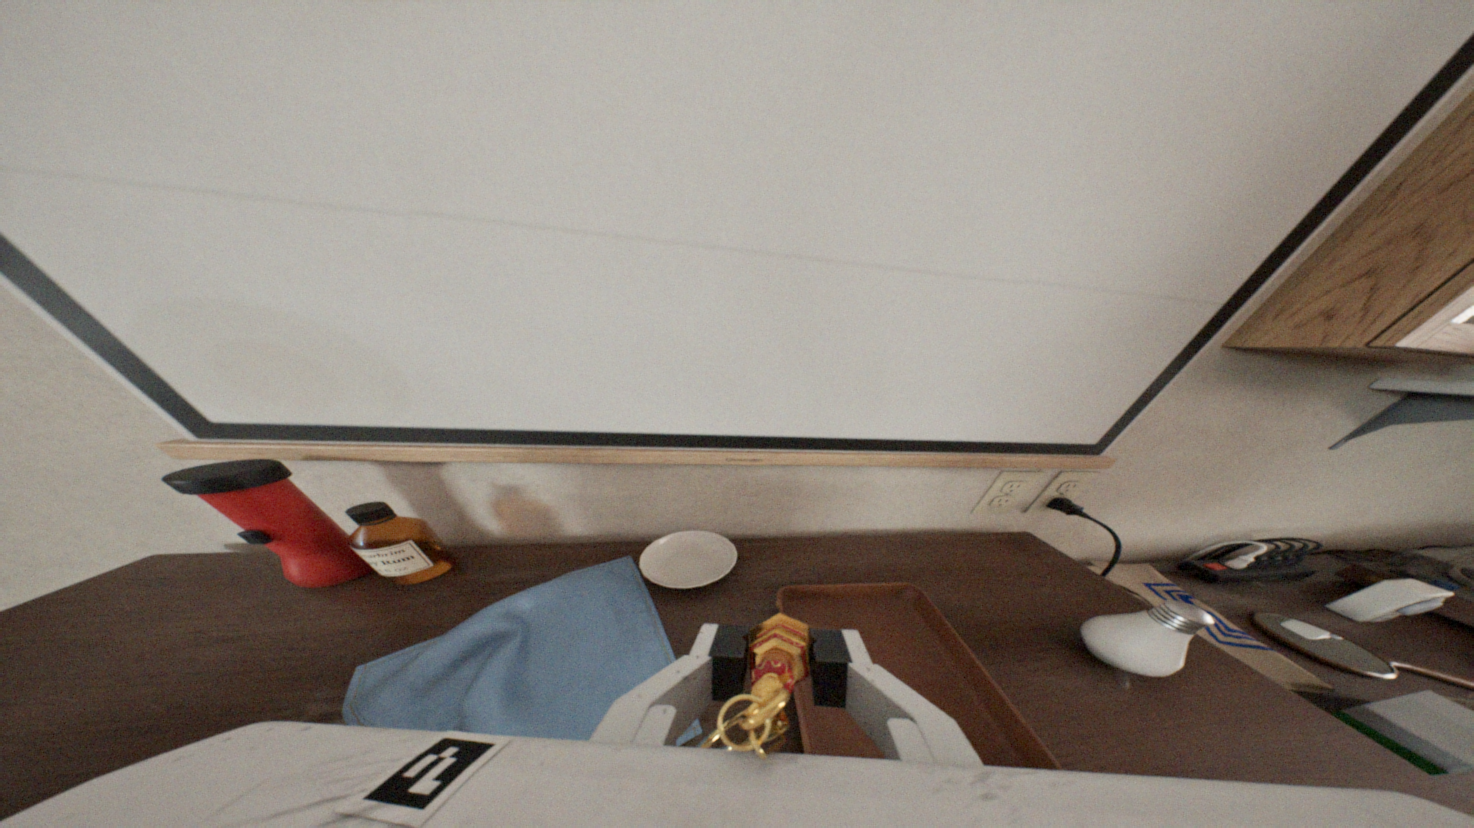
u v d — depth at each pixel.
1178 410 0.411
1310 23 0.197
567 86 0.179
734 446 0.347
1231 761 0.219
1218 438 0.454
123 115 0.168
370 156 0.187
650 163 0.202
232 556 0.339
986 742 0.218
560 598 0.312
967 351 0.309
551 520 0.404
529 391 0.284
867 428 0.353
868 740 0.214
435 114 0.180
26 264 0.198
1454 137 0.244
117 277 0.207
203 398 0.257
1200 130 0.224
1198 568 0.587
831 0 0.171
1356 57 0.209
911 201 0.230
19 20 0.148
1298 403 0.428
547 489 0.373
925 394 0.334
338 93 0.171
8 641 0.241
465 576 0.334
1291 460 0.508
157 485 0.314
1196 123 0.221
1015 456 0.403
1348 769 0.219
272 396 0.262
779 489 0.416
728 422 0.328
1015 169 0.225
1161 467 0.481
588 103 0.184
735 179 0.212
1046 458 0.408
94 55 0.156
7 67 0.155
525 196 0.205
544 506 0.388
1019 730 0.214
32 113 0.164
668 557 0.380
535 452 0.315
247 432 0.278
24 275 0.201
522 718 0.209
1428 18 0.202
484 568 0.347
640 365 0.281
